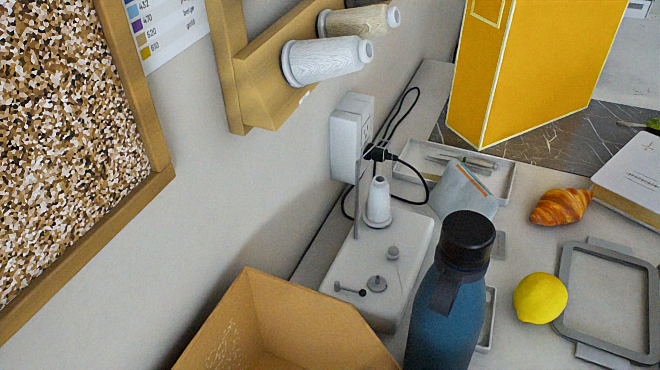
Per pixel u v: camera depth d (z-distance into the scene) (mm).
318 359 551
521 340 607
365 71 781
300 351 557
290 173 603
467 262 401
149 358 419
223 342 483
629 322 622
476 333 464
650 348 586
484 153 893
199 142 406
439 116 986
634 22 1732
